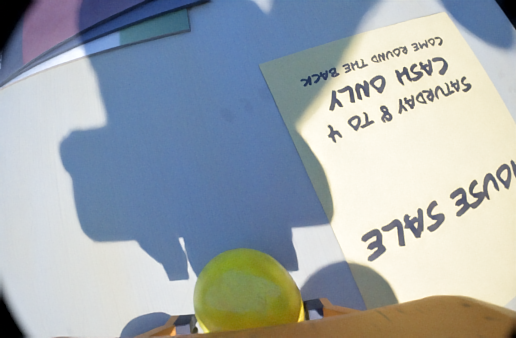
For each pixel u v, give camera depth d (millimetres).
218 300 131
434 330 82
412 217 197
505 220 197
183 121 213
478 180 204
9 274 181
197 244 191
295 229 194
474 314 82
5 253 185
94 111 214
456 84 224
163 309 180
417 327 86
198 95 218
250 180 202
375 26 238
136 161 205
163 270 187
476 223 196
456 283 185
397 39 234
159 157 206
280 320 127
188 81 221
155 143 208
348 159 206
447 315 90
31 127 211
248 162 206
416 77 225
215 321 128
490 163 208
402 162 206
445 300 102
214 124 213
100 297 181
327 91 220
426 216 197
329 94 219
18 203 195
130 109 215
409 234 194
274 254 190
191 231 193
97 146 207
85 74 223
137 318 178
